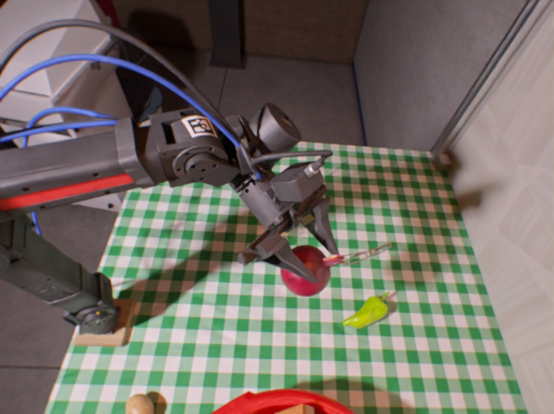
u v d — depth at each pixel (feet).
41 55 3.368
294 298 2.404
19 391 4.028
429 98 4.218
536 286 2.122
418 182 3.171
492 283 2.533
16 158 1.010
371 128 6.655
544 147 2.129
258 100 7.583
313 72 8.421
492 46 3.036
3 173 0.974
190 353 2.131
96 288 1.764
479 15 3.266
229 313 2.298
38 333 4.409
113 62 0.894
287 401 1.641
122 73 7.655
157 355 2.106
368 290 2.496
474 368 2.250
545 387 2.008
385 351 2.256
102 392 1.965
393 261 2.657
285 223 1.357
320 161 1.059
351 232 2.775
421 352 2.276
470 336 2.372
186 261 2.485
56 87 3.444
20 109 3.541
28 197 1.019
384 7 6.318
